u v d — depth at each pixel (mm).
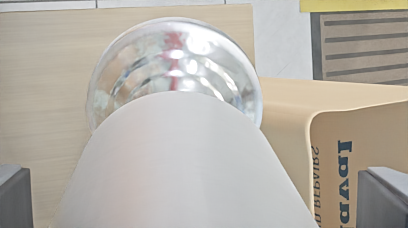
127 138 153
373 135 465
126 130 160
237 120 176
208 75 245
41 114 514
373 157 465
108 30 549
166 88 238
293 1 1595
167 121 160
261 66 1540
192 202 113
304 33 1612
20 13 506
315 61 1628
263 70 1543
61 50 525
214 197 117
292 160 340
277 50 1566
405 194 104
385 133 454
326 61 1644
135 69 243
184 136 149
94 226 109
